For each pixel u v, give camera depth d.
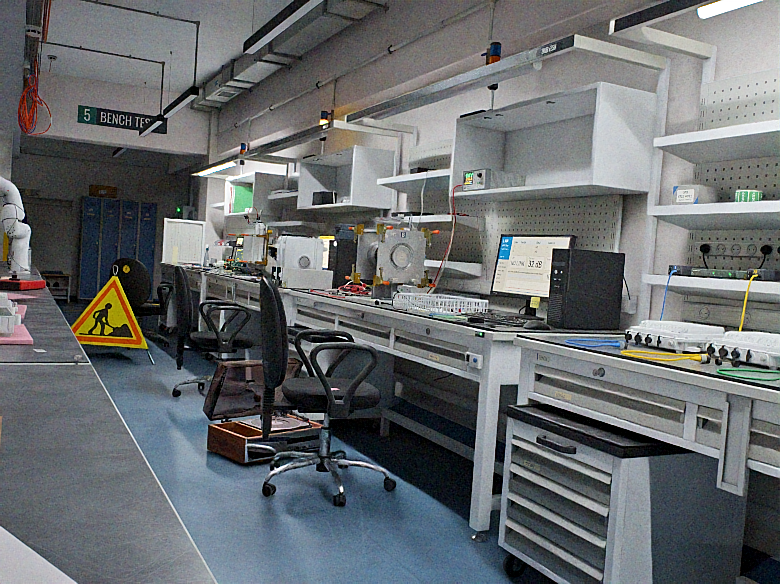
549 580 2.626
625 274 3.450
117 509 0.681
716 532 2.339
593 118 3.624
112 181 12.855
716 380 1.948
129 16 6.686
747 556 2.823
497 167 4.264
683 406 2.061
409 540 2.910
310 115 6.861
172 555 0.589
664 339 2.509
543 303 3.881
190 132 10.013
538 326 3.033
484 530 3.077
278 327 3.199
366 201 5.422
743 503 2.388
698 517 2.296
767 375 2.033
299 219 7.281
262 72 7.568
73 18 6.865
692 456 2.264
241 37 7.105
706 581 2.335
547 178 3.921
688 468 2.260
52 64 8.765
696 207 2.737
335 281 5.336
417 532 3.002
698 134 2.742
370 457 4.081
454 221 4.298
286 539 2.834
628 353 2.357
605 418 2.326
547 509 2.425
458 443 3.834
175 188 13.342
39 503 0.683
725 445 1.925
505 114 3.789
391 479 3.524
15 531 0.615
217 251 10.166
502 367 2.934
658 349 2.556
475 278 4.462
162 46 7.626
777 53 2.799
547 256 3.539
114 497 0.712
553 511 2.401
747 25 2.920
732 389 1.904
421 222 4.652
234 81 7.949
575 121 3.740
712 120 2.981
